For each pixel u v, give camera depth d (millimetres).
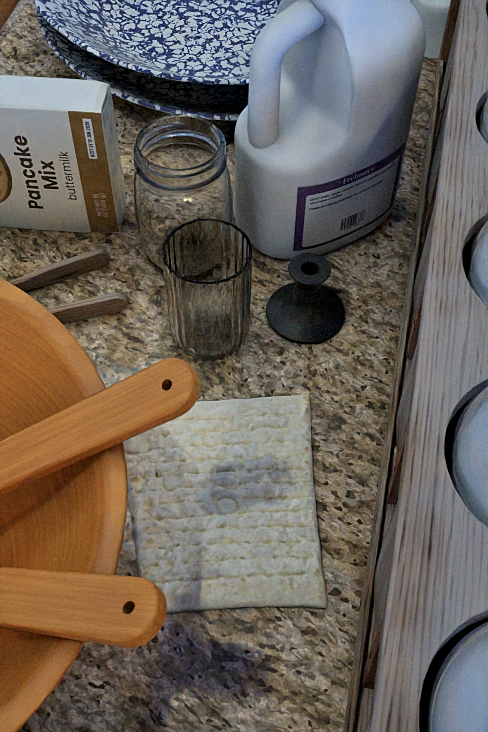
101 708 542
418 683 360
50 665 437
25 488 568
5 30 978
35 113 678
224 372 694
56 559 518
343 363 699
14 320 556
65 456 503
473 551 395
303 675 555
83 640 433
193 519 609
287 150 678
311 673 556
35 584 459
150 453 640
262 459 637
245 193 729
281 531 603
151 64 888
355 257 767
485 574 388
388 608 379
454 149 556
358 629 561
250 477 628
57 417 515
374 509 623
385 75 638
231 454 641
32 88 688
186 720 538
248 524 607
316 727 536
